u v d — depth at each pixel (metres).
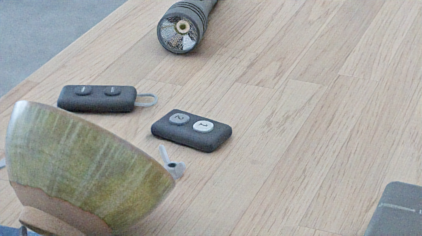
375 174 0.739
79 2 3.380
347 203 0.703
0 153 0.757
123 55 0.920
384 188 0.722
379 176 0.736
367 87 0.869
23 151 0.601
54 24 3.206
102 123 0.802
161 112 0.821
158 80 0.874
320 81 0.878
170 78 0.878
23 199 0.618
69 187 0.593
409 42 0.958
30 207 0.615
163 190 0.628
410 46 0.949
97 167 0.590
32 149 0.596
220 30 0.976
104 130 0.590
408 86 0.872
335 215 0.689
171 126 0.776
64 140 0.588
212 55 0.923
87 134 0.588
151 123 0.804
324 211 0.693
